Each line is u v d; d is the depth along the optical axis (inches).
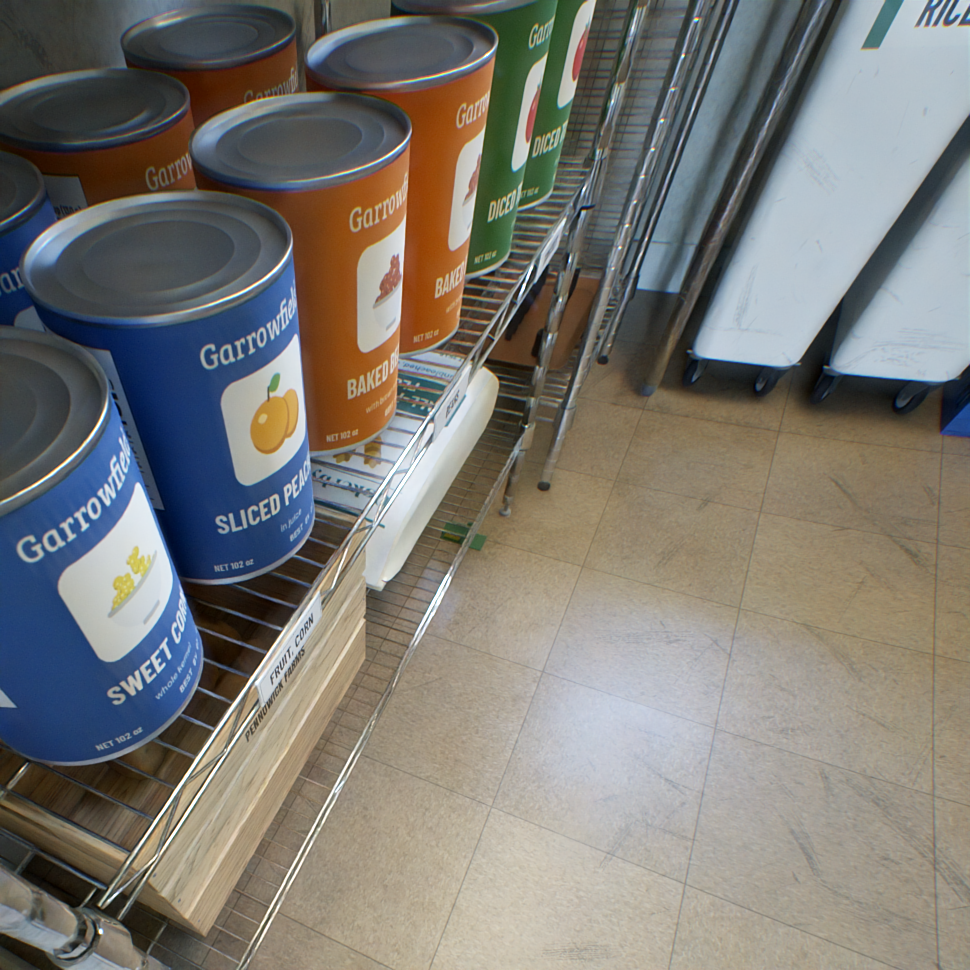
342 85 18.00
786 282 48.46
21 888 9.73
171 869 20.19
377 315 17.67
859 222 44.82
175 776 29.68
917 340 48.24
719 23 44.15
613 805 36.49
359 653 31.98
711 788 36.72
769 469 51.74
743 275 49.12
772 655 41.65
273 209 13.77
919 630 42.00
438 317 22.88
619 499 51.00
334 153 15.67
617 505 50.63
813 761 37.29
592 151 31.81
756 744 38.12
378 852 35.77
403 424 35.99
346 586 26.08
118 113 17.92
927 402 54.65
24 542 9.43
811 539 47.16
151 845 18.24
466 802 37.15
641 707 40.05
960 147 44.25
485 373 39.15
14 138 16.73
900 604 43.28
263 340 12.88
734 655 41.84
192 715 31.55
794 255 47.20
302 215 15.07
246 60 19.64
